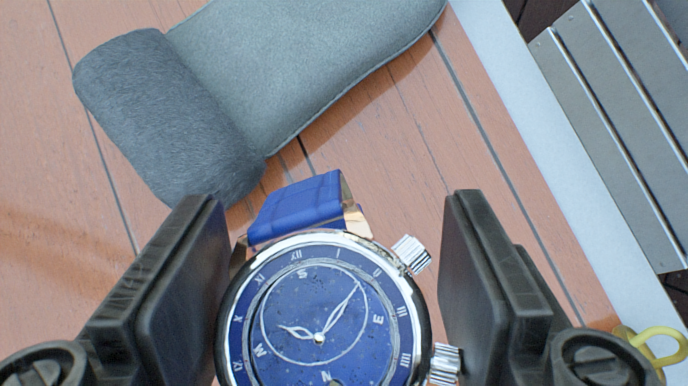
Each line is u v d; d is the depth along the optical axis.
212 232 0.084
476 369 0.069
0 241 0.313
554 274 0.299
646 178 0.595
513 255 0.068
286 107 0.279
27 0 0.347
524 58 0.330
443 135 0.318
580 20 0.604
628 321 0.295
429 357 0.076
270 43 0.276
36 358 0.055
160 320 0.062
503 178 0.311
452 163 0.314
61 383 0.052
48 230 0.314
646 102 0.570
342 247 0.083
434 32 0.332
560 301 0.296
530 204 0.308
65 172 0.321
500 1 0.338
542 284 0.074
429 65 0.328
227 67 0.280
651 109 0.568
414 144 0.318
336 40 0.282
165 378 0.063
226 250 0.093
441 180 0.312
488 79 0.325
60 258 0.310
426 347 0.076
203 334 0.078
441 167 0.314
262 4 0.279
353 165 0.316
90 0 0.345
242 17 0.277
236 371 0.080
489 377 0.064
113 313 0.057
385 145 0.318
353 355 0.079
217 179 0.265
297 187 0.112
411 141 0.318
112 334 0.056
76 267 0.308
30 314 0.304
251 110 0.279
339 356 0.079
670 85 0.540
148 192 0.317
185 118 0.266
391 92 0.325
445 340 0.293
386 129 0.320
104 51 0.268
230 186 0.271
